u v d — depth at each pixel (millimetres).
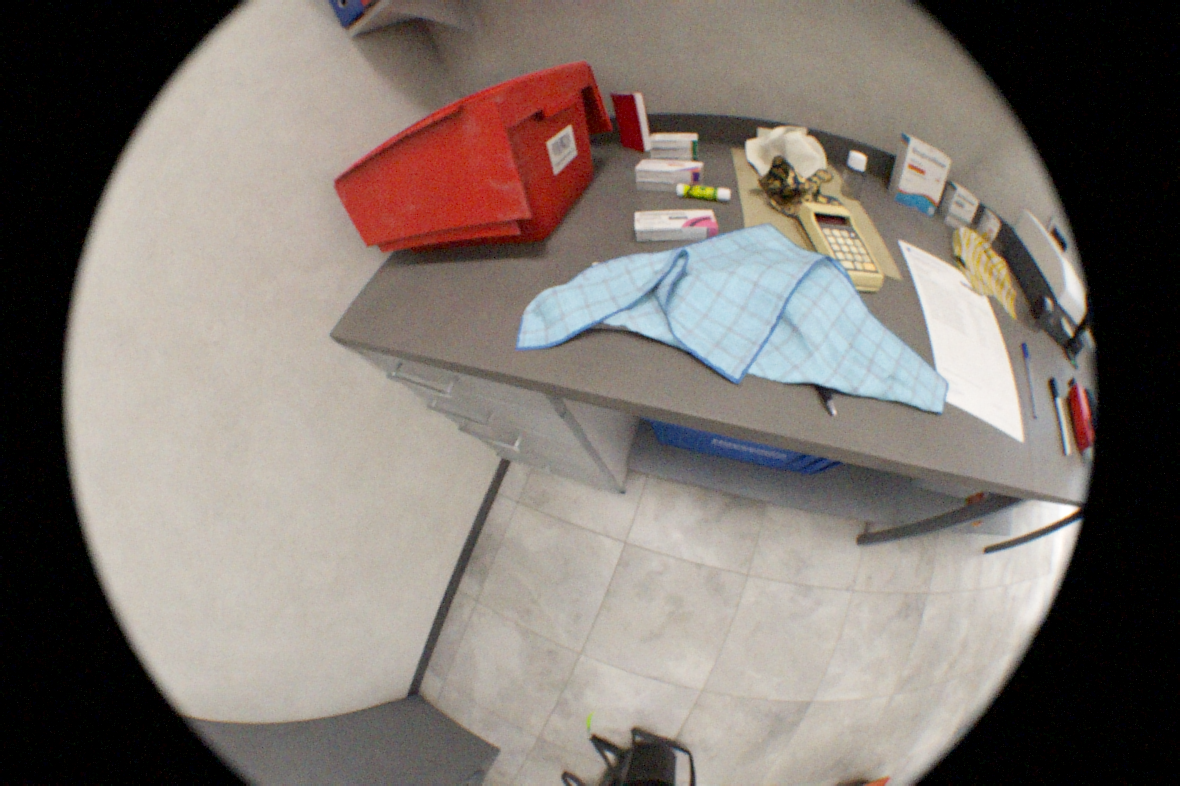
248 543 342
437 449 880
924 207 280
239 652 221
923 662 332
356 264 525
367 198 372
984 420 139
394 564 751
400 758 380
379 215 399
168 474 184
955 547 517
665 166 407
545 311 327
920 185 253
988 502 211
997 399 134
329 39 183
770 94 366
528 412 497
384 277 541
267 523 395
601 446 679
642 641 818
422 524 855
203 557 226
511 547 1091
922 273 241
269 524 399
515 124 273
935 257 245
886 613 560
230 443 325
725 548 908
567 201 445
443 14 276
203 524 246
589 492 1130
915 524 463
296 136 279
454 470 967
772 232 328
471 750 576
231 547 300
